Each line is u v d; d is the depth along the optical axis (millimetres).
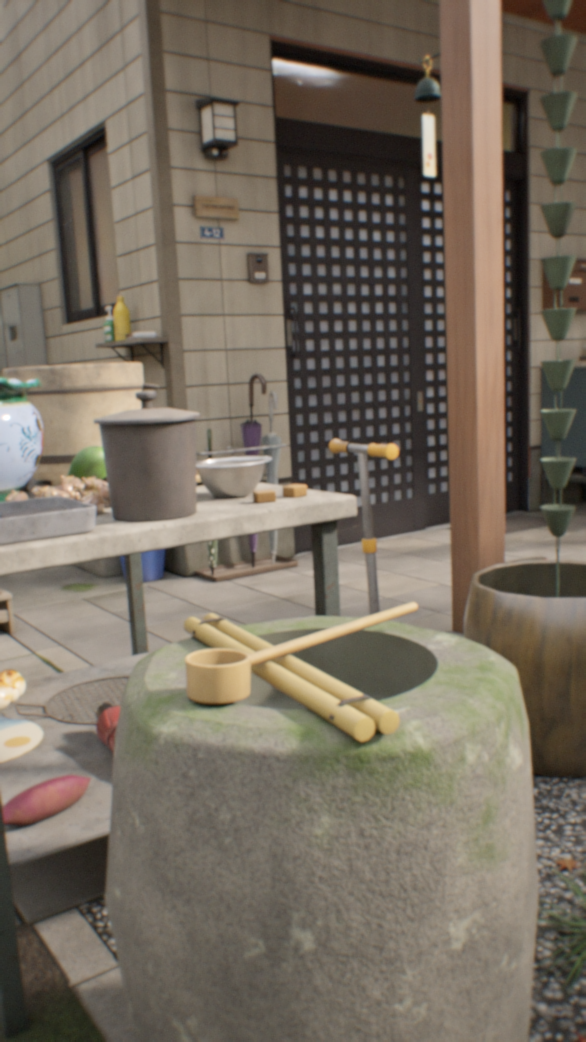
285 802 772
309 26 3964
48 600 3638
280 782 773
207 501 1416
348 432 4404
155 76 3577
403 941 789
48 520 1131
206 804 793
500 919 841
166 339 3742
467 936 821
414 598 3382
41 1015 1230
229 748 789
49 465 1716
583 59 5012
